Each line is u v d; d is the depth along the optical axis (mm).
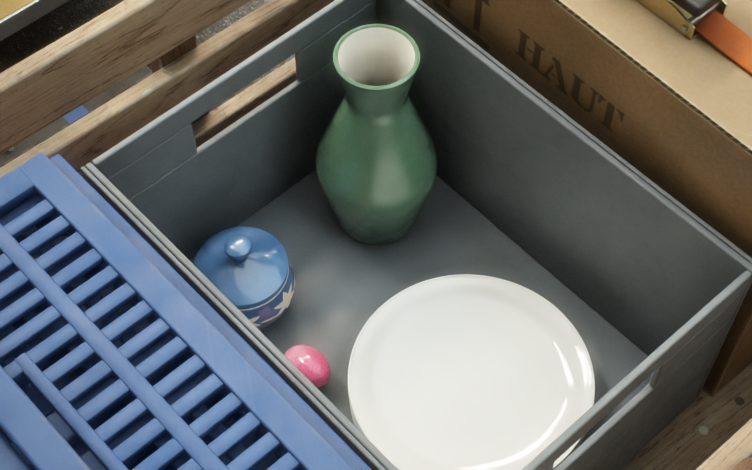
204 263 1103
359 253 1190
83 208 923
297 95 1132
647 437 1073
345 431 875
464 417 1067
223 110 1214
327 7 1082
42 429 818
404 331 1107
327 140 1113
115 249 904
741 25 958
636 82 954
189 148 1069
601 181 1022
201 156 1089
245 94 1224
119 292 887
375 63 1072
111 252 903
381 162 1085
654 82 937
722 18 953
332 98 1176
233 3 1105
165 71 1119
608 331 1145
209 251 1109
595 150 1003
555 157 1053
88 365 871
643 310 1091
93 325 873
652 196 981
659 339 1100
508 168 1122
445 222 1208
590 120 1030
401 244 1195
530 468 860
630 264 1063
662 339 1096
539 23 1009
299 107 1147
